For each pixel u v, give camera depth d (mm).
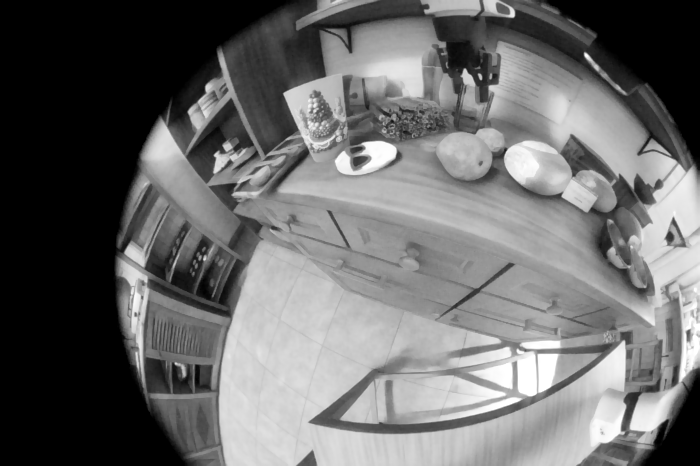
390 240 259
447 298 422
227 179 370
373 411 644
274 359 797
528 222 163
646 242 425
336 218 233
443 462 180
